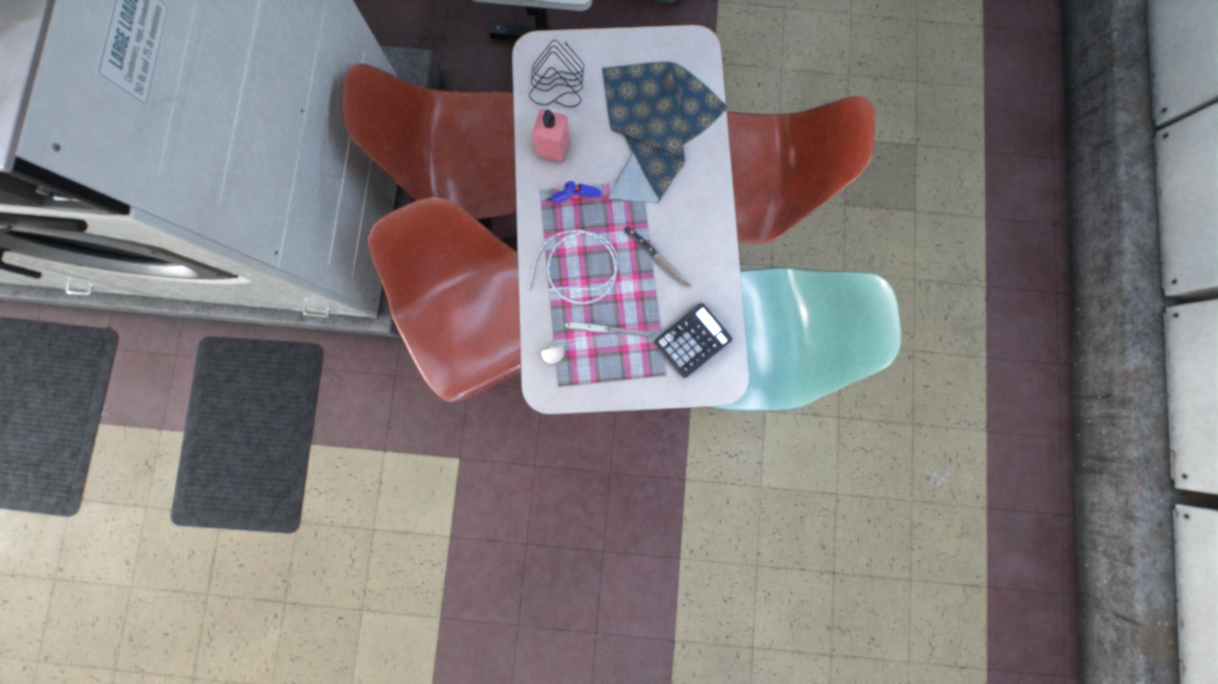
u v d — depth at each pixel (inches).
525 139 59.91
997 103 92.34
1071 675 79.98
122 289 73.15
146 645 79.59
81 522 81.88
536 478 83.29
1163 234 78.56
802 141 68.82
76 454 82.98
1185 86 77.27
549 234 58.38
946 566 81.97
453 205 57.28
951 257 88.57
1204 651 68.46
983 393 85.58
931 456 84.19
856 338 59.62
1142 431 75.58
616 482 83.30
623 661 79.81
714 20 94.04
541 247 58.01
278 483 82.69
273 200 51.57
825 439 84.42
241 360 85.20
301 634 79.97
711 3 94.48
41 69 29.68
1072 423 85.04
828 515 82.87
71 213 36.37
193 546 81.54
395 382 85.13
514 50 61.36
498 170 71.47
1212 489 69.36
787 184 70.58
